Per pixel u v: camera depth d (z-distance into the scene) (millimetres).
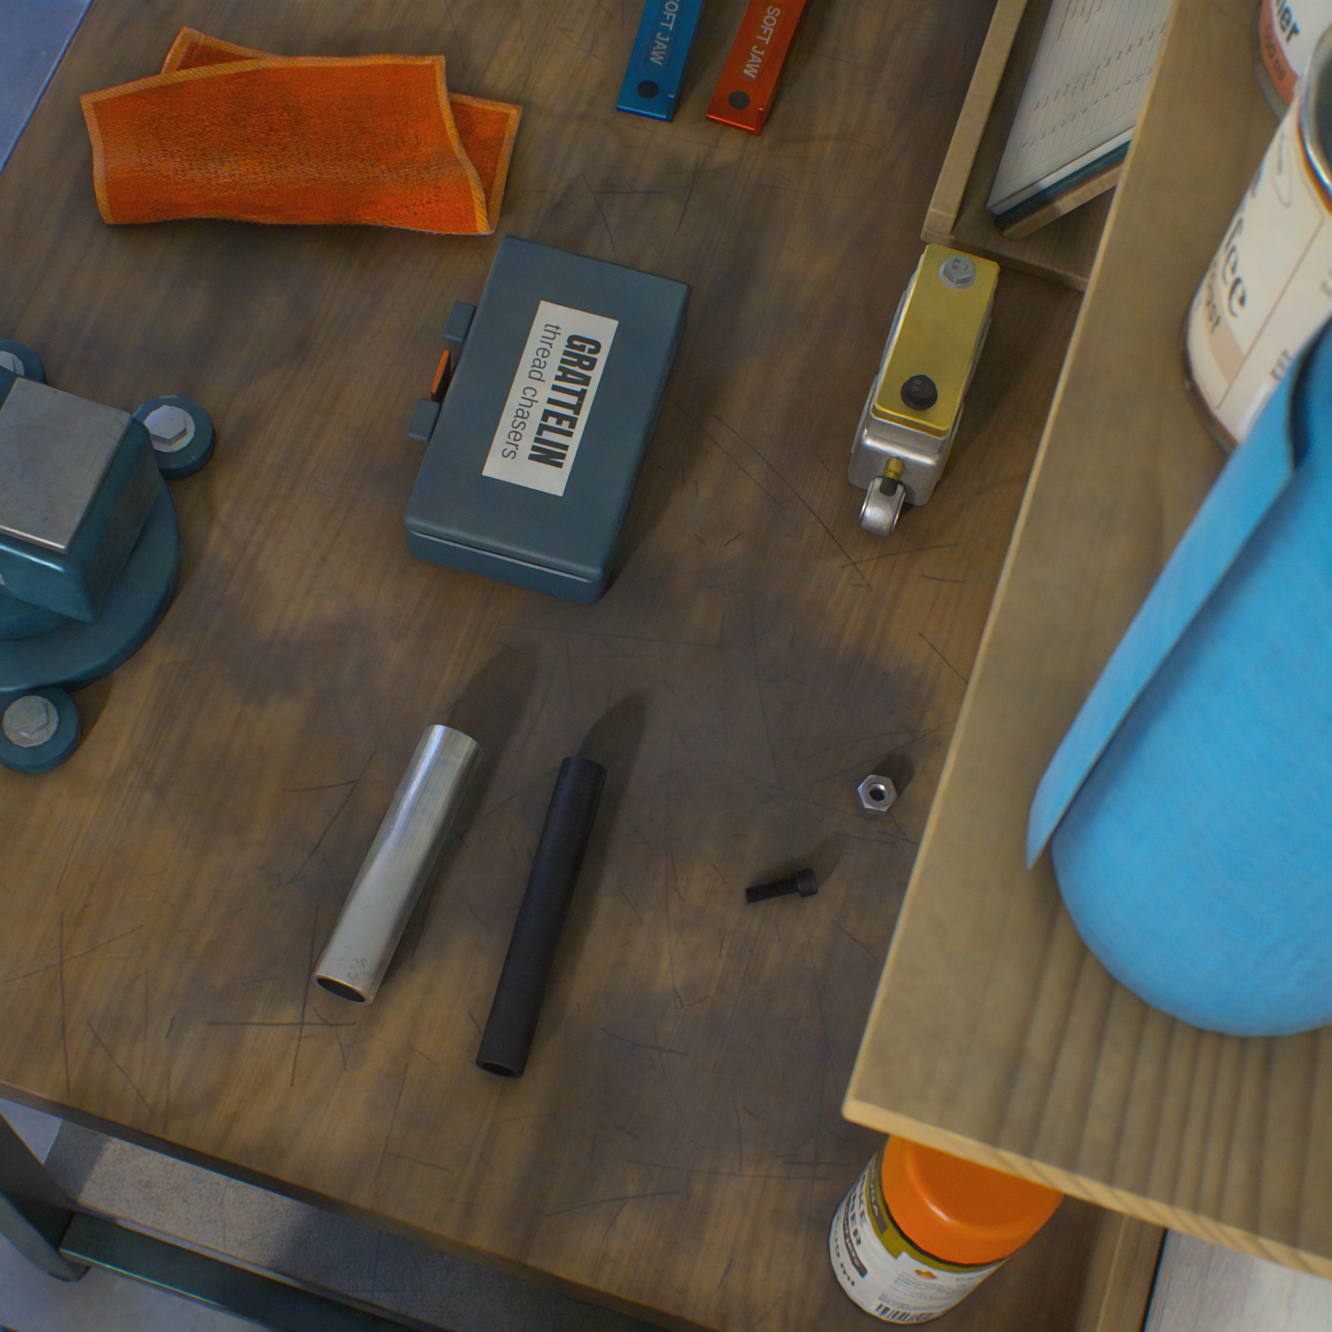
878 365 1244
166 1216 1774
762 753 1154
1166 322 721
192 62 1275
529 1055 1088
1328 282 620
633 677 1165
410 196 1238
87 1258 1778
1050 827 616
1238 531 468
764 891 1118
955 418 1180
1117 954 624
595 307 1197
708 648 1174
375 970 1074
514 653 1165
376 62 1280
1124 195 738
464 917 1111
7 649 1125
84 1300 1901
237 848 1117
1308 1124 626
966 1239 875
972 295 1176
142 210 1231
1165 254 731
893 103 1310
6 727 1115
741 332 1246
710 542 1197
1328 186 599
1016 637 676
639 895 1121
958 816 654
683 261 1260
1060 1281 1064
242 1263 1921
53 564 1052
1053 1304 1060
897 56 1323
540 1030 1093
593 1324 1765
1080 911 632
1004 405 1240
